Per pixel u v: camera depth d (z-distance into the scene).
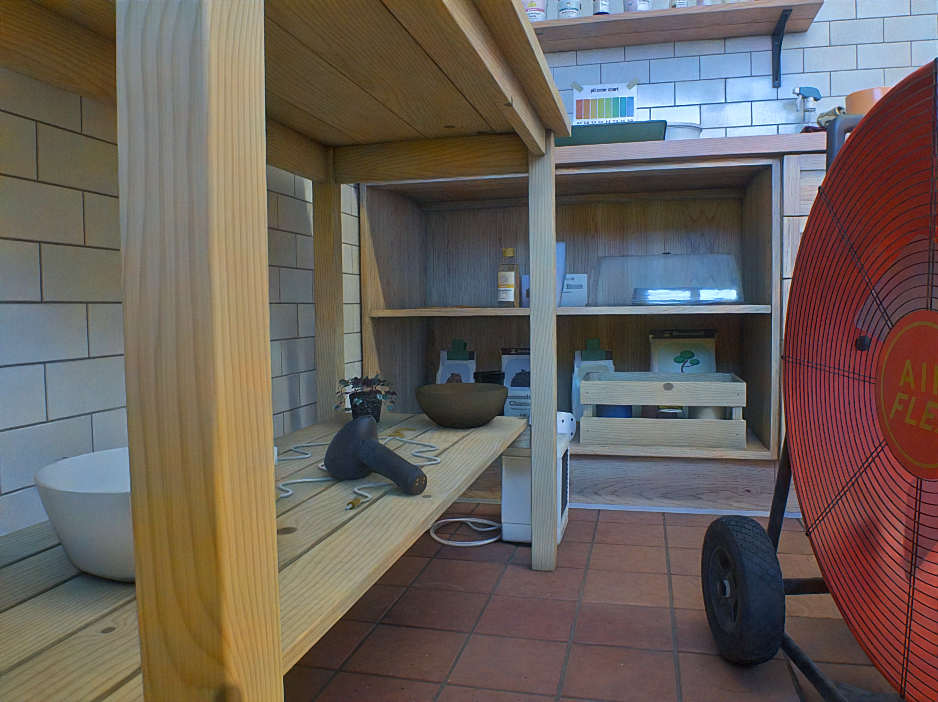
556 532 1.394
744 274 2.079
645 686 0.945
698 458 1.732
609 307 1.731
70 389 0.916
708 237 2.147
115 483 0.662
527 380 2.153
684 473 1.742
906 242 0.936
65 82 0.774
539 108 1.187
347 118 1.232
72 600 0.520
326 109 1.173
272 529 0.325
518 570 1.383
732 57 2.136
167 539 0.293
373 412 1.332
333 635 1.111
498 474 1.856
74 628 0.473
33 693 0.389
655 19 1.994
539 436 1.362
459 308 1.982
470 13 0.751
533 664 1.013
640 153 1.643
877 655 0.773
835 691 0.818
